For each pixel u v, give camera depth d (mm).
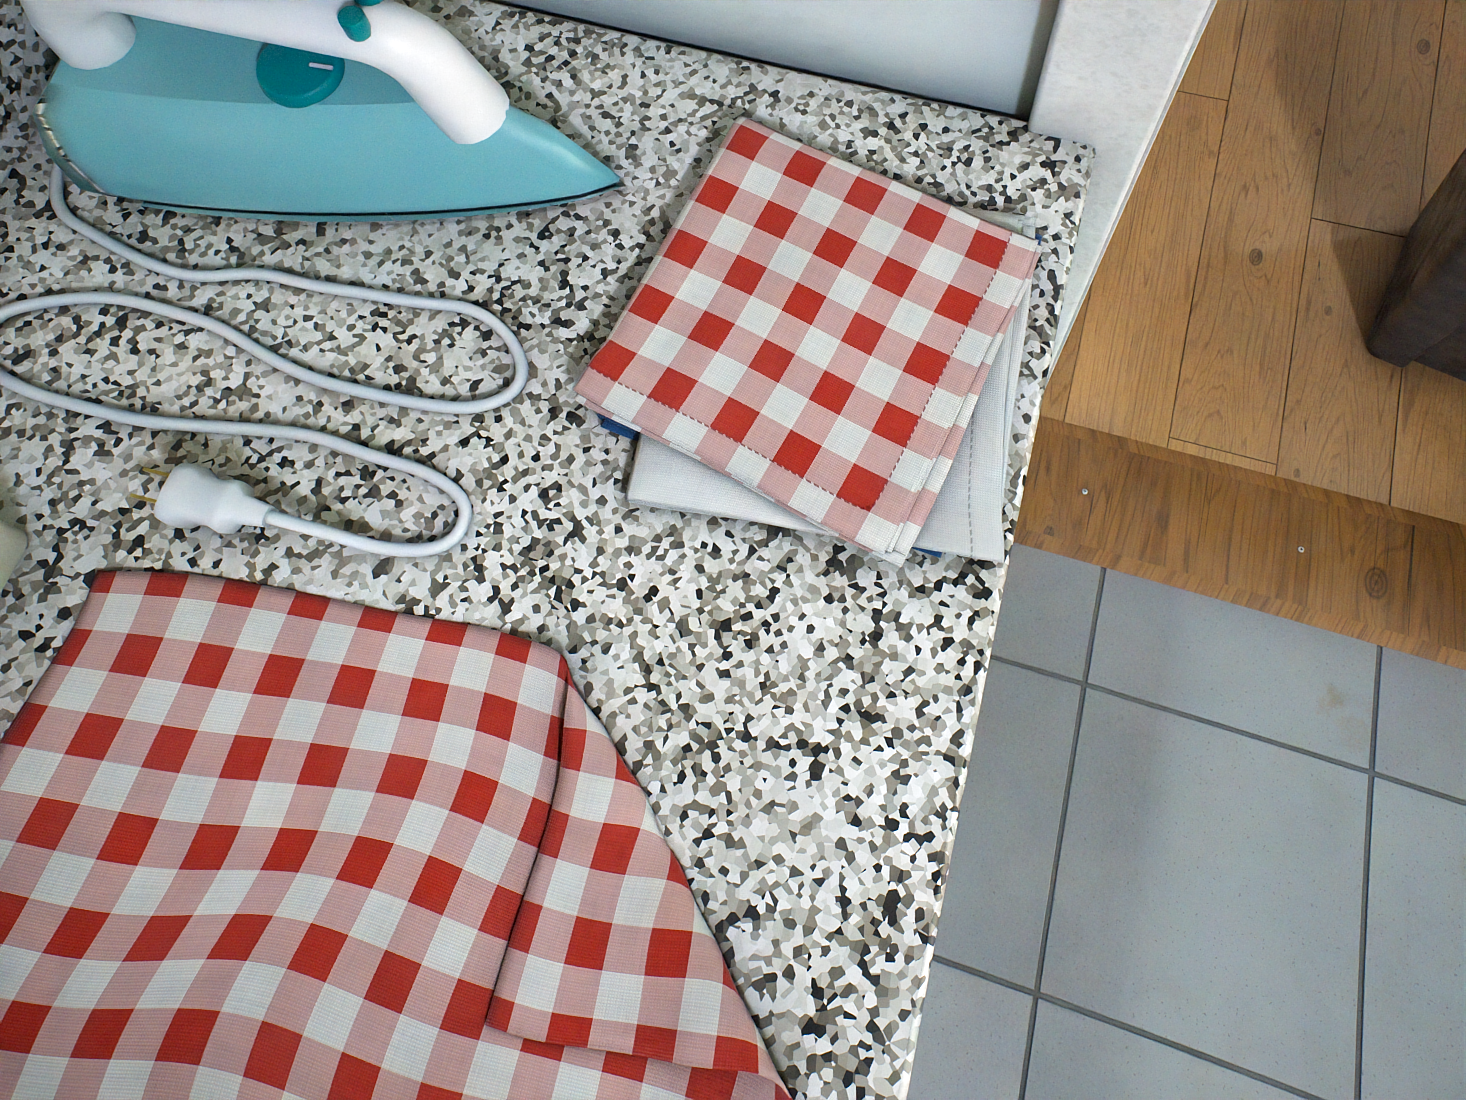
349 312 666
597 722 574
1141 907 1353
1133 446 1544
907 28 668
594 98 715
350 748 580
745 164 672
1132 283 1634
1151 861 1369
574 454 631
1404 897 1352
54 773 581
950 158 691
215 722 587
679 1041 524
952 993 1327
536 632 597
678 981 532
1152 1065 1300
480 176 655
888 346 630
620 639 594
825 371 626
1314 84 1742
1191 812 1386
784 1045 529
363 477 630
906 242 653
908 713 577
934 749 570
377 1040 536
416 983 543
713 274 650
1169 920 1347
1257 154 1703
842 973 538
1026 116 713
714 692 583
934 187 685
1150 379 1581
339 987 544
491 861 559
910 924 544
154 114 634
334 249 682
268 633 601
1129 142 680
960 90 707
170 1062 537
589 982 538
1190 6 570
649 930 541
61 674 598
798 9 680
